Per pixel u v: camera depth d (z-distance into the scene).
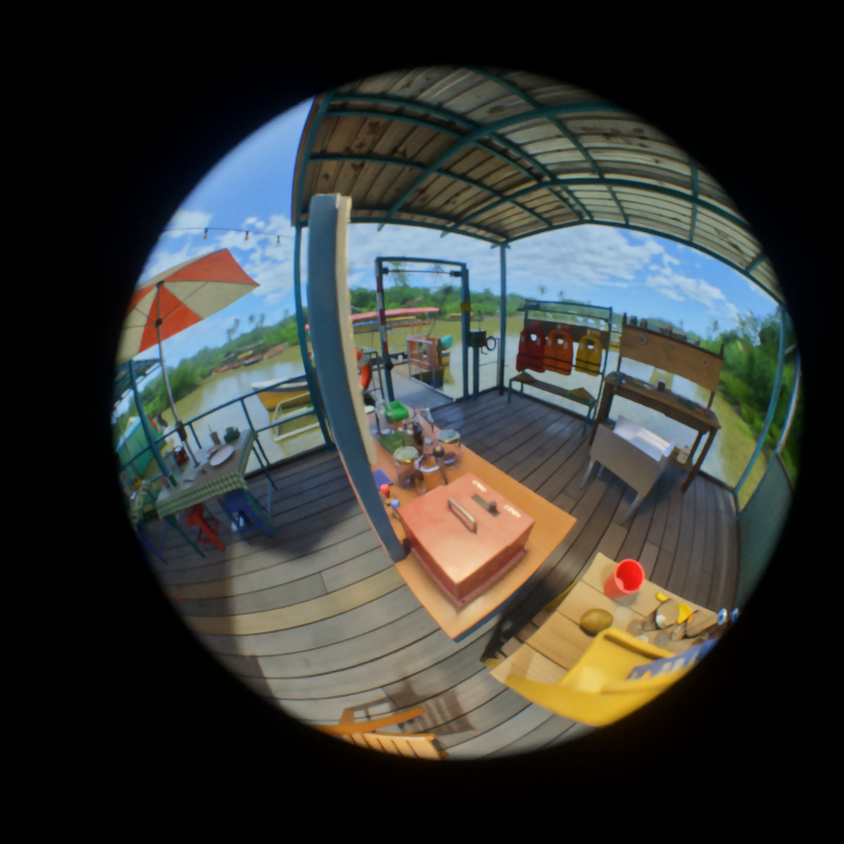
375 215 1.699
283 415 4.182
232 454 0.963
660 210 0.666
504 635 0.708
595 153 0.428
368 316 5.113
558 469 1.975
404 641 0.672
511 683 0.160
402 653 0.596
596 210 1.389
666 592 0.252
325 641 0.541
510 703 0.270
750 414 2.504
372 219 1.595
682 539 0.864
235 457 0.940
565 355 2.547
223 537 0.875
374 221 1.621
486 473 0.814
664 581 0.650
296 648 0.400
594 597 0.359
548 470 1.973
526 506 0.653
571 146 0.464
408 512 0.465
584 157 0.520
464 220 2.063
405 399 3.666
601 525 1.302
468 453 0.933
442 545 0.386
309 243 0.163
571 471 1.927
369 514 0.370
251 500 0.966
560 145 0.500
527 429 2.689
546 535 0.541
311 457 2.174
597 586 0.388
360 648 0.572
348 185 0.981
